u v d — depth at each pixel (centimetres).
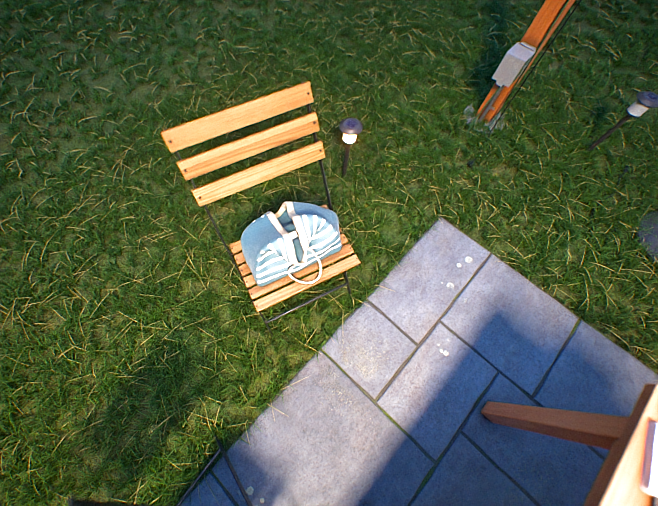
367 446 124.3
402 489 118.8
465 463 122.2
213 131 85.5
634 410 65.9
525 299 148.3
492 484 119.5
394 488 118.9
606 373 135.4
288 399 130.8
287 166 99.2
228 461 111.9
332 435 125.7
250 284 104.1
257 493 118.0
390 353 138.3
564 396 131.7
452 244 159.5
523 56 149.9
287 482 119.4
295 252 99.6
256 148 92.4
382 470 121.1
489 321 144.1
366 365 136.3
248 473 120.5
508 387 133.0
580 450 124.1
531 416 100.4
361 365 136.2
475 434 126.0
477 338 141.0
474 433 126.2
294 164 99.8
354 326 142.8
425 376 134.5
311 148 99.2
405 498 117.7
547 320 144.4
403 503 117.1
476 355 138.1
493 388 132.8
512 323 143.7
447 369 135.7
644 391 67.2
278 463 121.9
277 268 99.9
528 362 137.0
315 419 128.0
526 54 148.7
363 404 130.3
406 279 151.9
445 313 145.9
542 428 96.3
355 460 122.3
